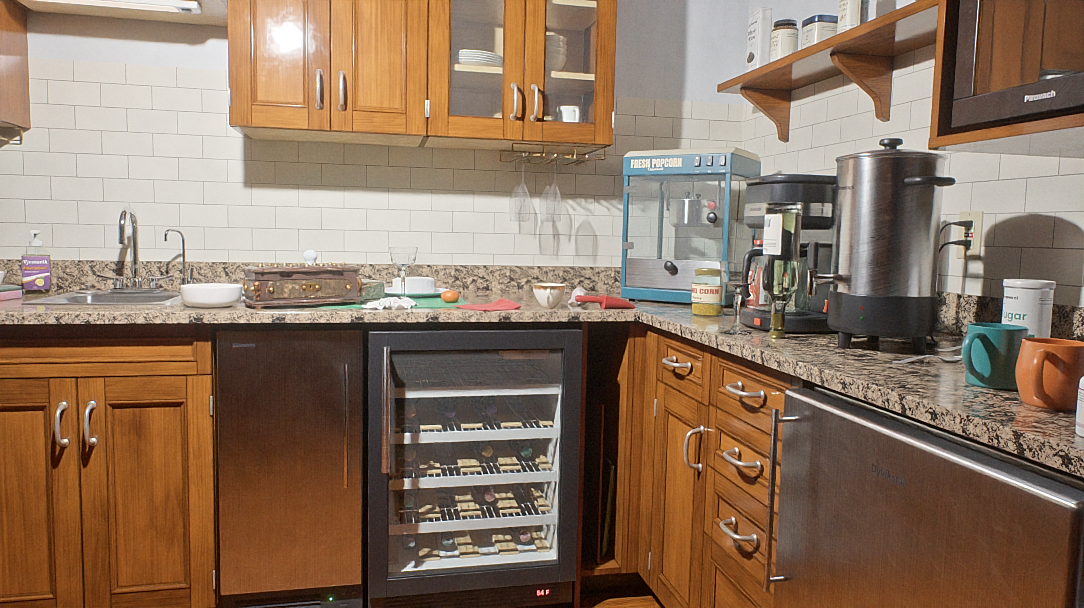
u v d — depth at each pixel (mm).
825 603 1234
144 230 2398
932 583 997
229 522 1968
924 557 1012
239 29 2106
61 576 1889
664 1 2726
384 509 2011
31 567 1878
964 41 1264
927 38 1809
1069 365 971
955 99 1285
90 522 1893
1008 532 878
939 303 1819
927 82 1878
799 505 1310
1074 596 802
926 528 1008
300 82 2162
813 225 1691
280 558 2006
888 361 1357
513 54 2285
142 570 1938
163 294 2296
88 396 1866
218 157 2428
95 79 2328
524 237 2679
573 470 2123
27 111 2278
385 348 1913
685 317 2005
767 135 2646
